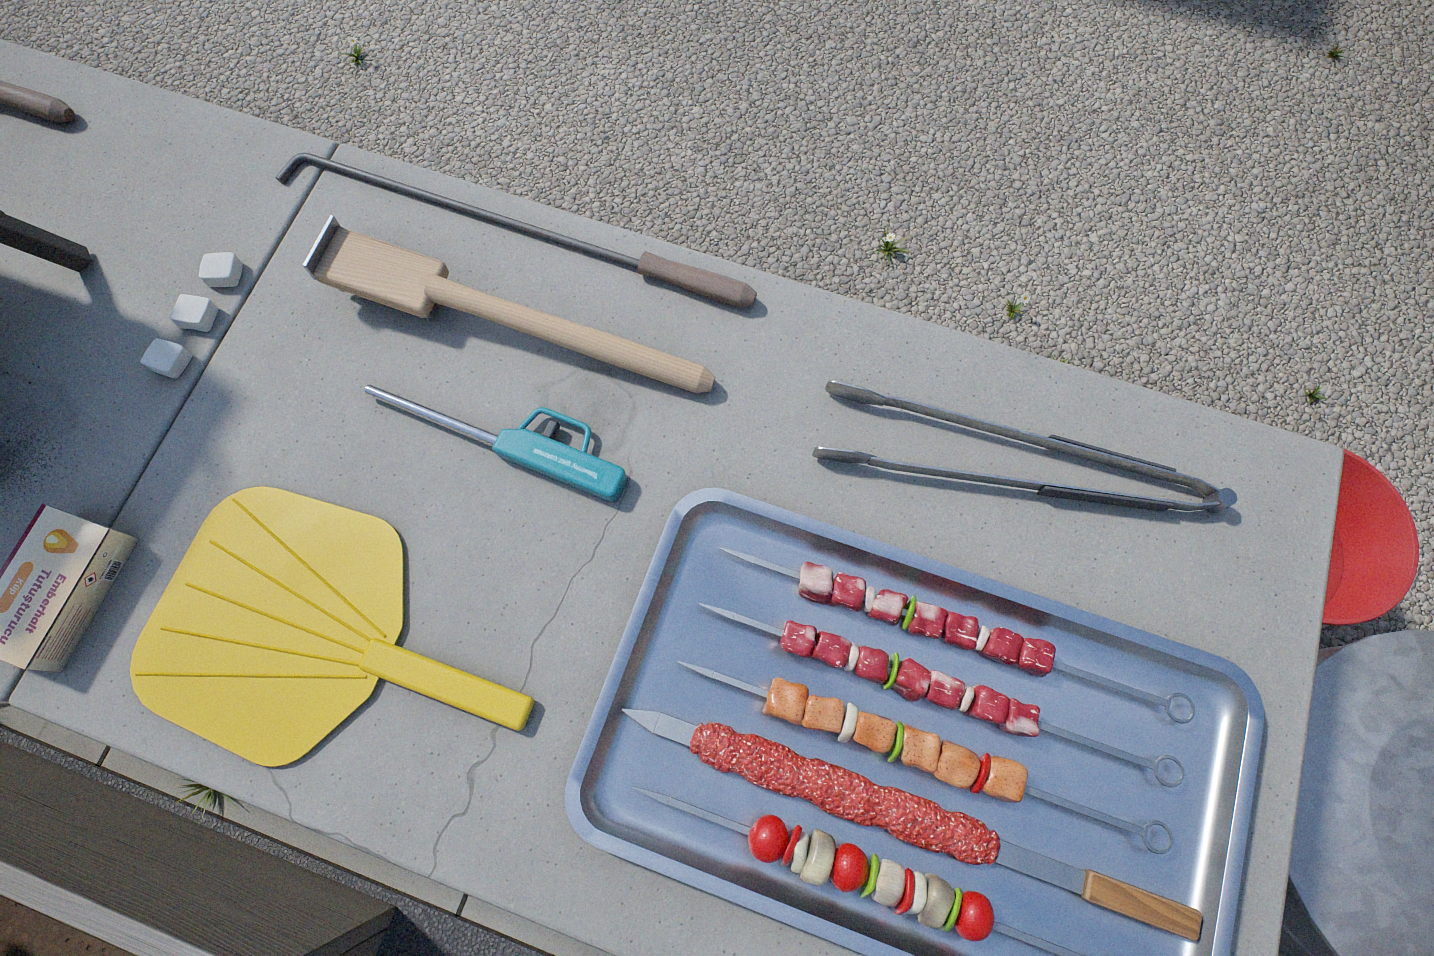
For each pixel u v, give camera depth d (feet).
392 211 2.634
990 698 2.052
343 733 2.143
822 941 1.982
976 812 2.054
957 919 1.916
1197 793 2.061
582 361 2.463
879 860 2.023
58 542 2.185
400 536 2.304
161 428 2.416
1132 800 2.058
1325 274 5.479
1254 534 2.275
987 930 1.889
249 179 2.678
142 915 3.257
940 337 2.473
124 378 2.464
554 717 2.149
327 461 2.375
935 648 2.178
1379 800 2.638
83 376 2.468
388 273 2.394
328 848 4.472
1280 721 2.123
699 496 2.254
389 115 5.975
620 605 2.237
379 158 2.698
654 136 5.890
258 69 6.120
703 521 2.283
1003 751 2.097
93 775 4.603
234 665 2.187
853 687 2.150
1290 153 5.778
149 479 2.365
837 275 5.523
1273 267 5.501
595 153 5.851
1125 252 5.550
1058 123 5.881
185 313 2.464
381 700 2.167
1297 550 2.260
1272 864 2.021
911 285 5.493
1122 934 1.967
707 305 2.516
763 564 2.200
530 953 4.305
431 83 6.060
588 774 2.052
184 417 2.423
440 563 2.279
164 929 3.212
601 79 6.052
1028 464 2.346
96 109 2.773
